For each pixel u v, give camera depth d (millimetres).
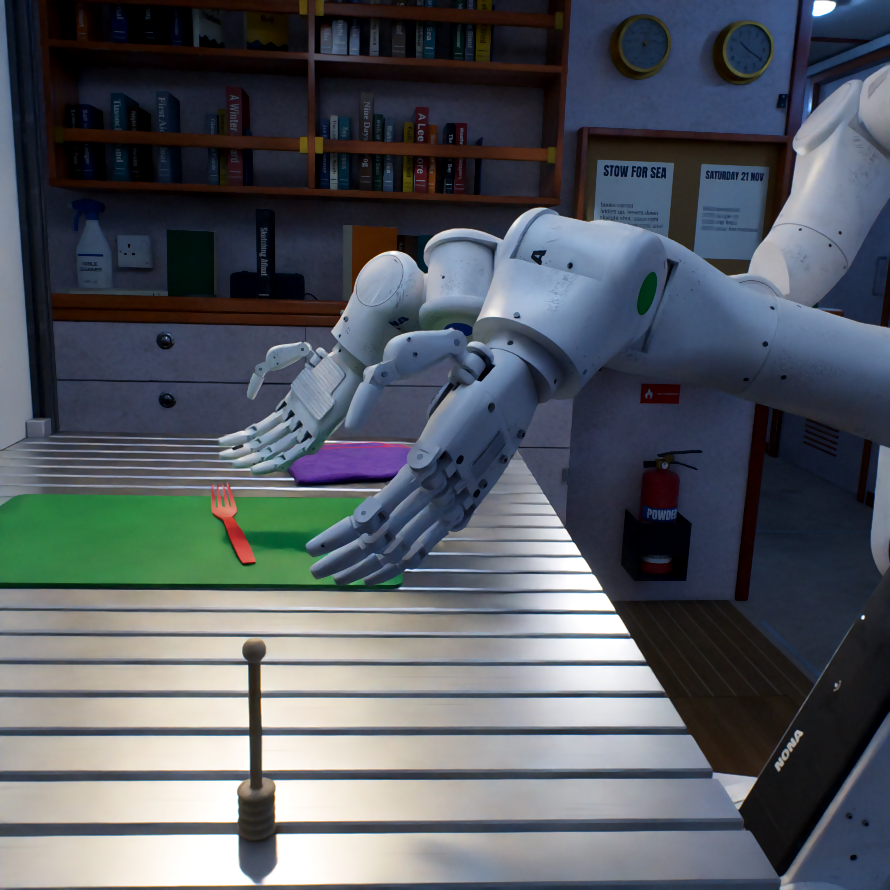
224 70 2267
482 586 811
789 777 892
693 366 623
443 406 506
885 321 3757
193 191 2155
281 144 2158
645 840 464
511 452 550
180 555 855
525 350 531
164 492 1084
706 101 2417
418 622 727
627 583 2705
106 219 2347
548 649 685
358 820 472
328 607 752
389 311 876
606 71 2377
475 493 534
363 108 2189
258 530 938
